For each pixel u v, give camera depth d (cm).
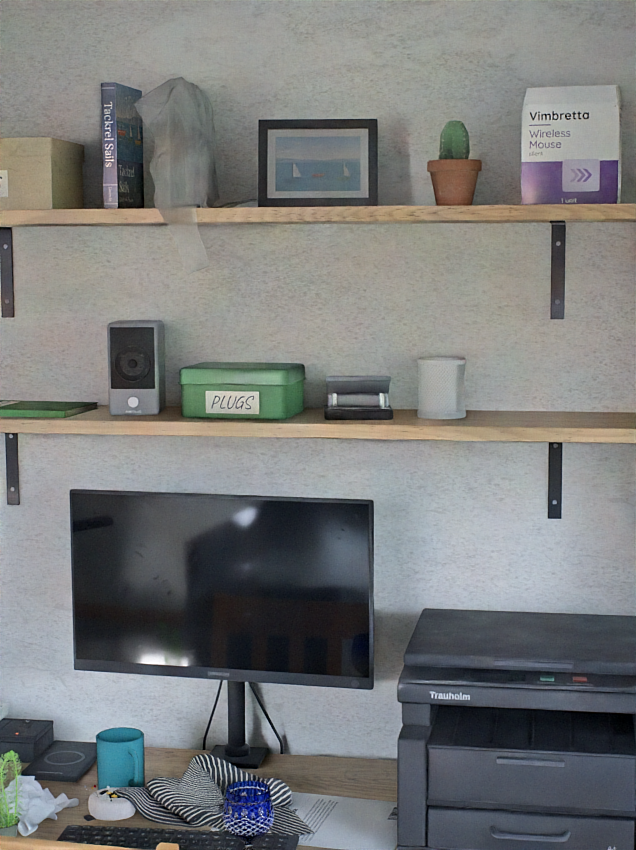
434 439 238.4
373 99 257.5
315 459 266.7
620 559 259.4
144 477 272.5
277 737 270.7
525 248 256.0
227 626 254.6
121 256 268.4
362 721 270.8
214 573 254.0
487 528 262.8
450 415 246.8
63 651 279.2
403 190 258.4
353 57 257.3
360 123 248.2
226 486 270.1
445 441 262.3
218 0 260.1
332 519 247.9
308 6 257.6
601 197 240.1
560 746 221.6
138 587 257.7
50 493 276.0
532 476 260.4
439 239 258.4
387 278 260.7
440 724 232.1
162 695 276.8
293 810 242.3
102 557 258.7
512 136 254.2
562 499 259.9
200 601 255.2
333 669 250.9
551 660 223.7
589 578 260.7
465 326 259.3
